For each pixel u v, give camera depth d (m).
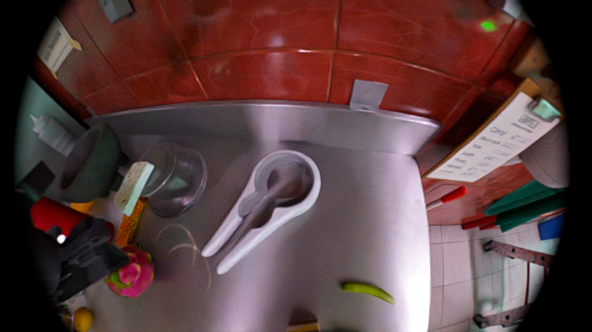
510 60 0.074
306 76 0.189
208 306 0.163
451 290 0.660
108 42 0.130
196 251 0.204
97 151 0.172
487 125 0.120
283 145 0.292
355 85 0.184
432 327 0.558
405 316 0.138
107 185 0.207
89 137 0.210
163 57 0.170
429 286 0.152
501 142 0.128
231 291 0.175
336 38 0.141
